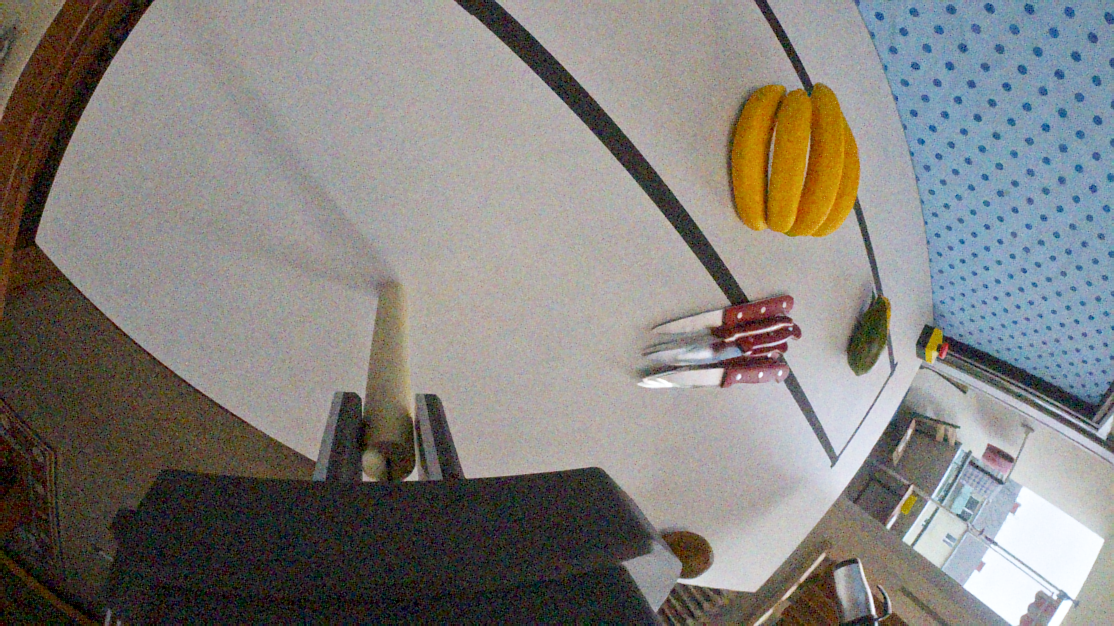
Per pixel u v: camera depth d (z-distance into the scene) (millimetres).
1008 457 1317
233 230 216
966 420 1739
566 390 368
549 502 69
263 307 242
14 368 456
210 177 196
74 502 663
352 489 60
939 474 1991
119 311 185
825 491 761
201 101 174
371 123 234
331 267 256
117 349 708
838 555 1152
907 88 405
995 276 493
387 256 270
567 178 303
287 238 236
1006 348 567
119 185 159
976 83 287
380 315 209
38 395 540
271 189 220
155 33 132
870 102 421
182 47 149
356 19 201
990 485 1323
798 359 510
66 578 620
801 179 309
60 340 578
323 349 271
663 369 407
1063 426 645
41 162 144
